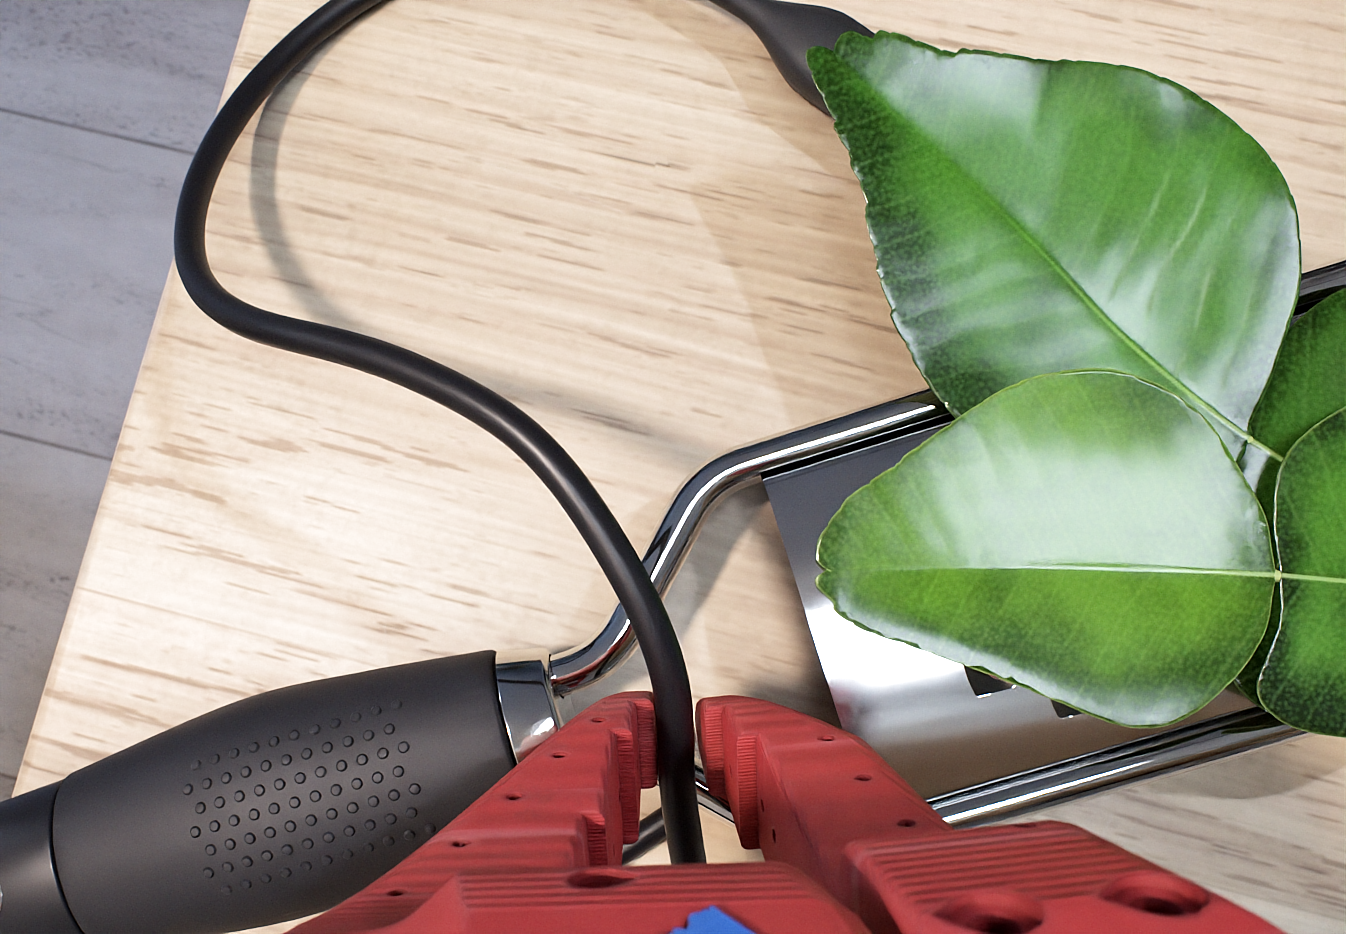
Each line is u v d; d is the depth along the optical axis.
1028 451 0.162
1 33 1.187
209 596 0.195
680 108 0.199
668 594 0.191
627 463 0.193
